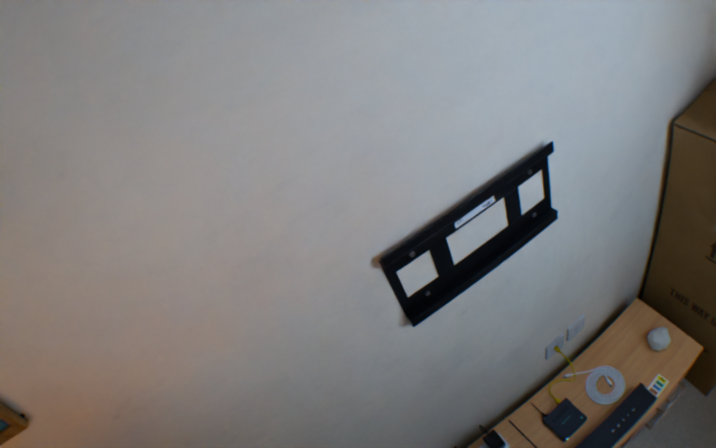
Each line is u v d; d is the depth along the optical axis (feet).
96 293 1.544
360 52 1.560
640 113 2.684
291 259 1.912
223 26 1.290
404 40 1.610
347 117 1.682
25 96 1.069
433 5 1.577
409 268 2.291
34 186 1.226
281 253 1.871
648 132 2.877
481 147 2.088
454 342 2.913
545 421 3.652
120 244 1.501
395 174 1.932
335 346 2.350
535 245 2.778
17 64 1.002
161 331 1.784
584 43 2.058
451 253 2.389
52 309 1.472
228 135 1.501
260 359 2.146
